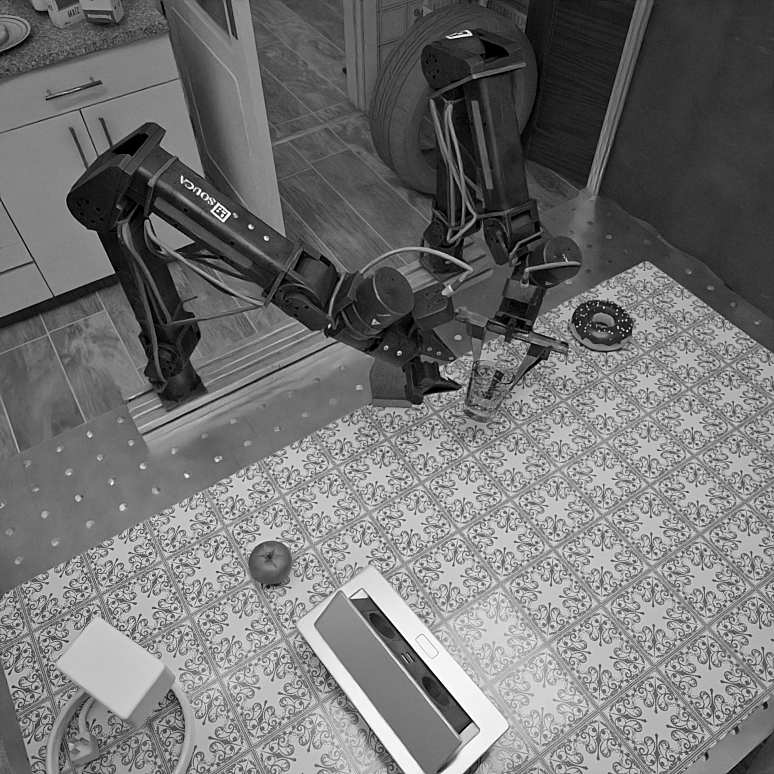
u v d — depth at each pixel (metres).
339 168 3.028
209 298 2.542
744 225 1.154
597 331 1.116
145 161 0.714
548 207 2.816
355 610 0.760
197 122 2.781
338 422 1.068
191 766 0.778
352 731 0.795
